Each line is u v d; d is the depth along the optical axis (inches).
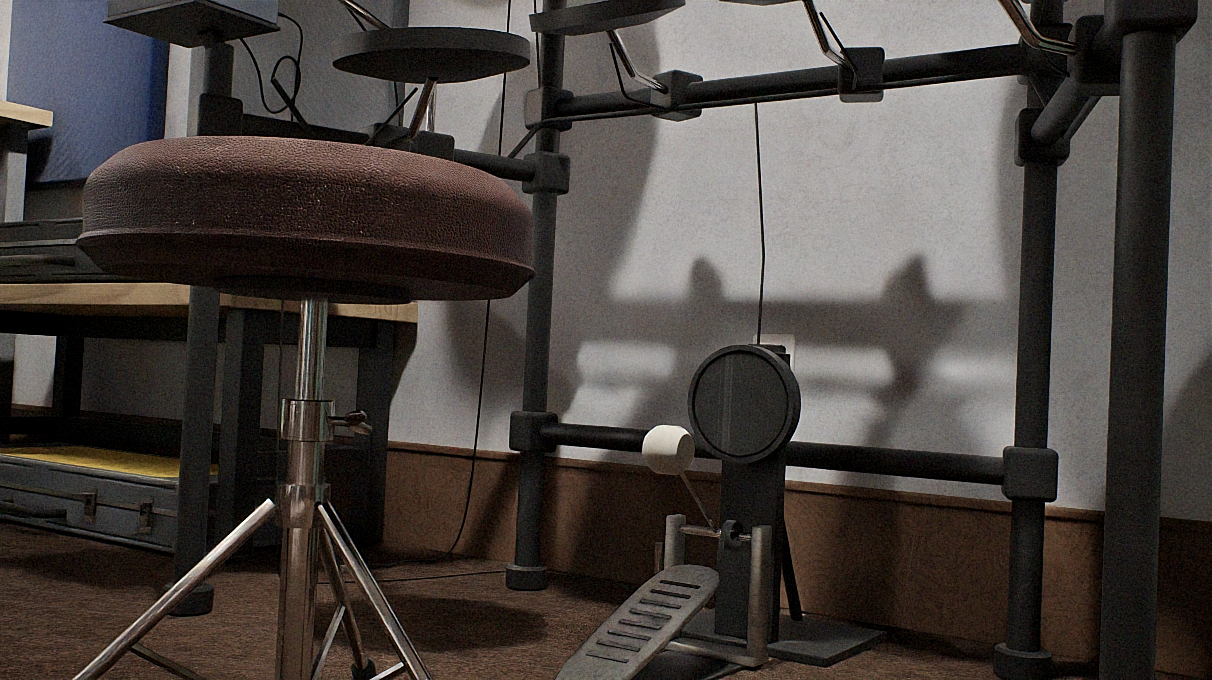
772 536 55.95
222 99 58.60
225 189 29.07
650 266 73.87
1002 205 61.55
